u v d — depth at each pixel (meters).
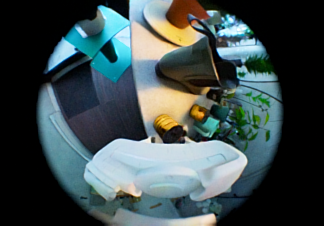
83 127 0.584
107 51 0.270
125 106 0.837
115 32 0.123
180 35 0.117
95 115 0.656
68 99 0.323
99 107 0.656
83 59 0.271
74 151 0.363
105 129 0.803
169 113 0.270
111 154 0.054
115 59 0.471
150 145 0.087
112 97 0.705
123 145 0.080
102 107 0.679
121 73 0.626
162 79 0.198
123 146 0.077
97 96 0.591
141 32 0.095
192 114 0.313
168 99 0.240
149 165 0.050
